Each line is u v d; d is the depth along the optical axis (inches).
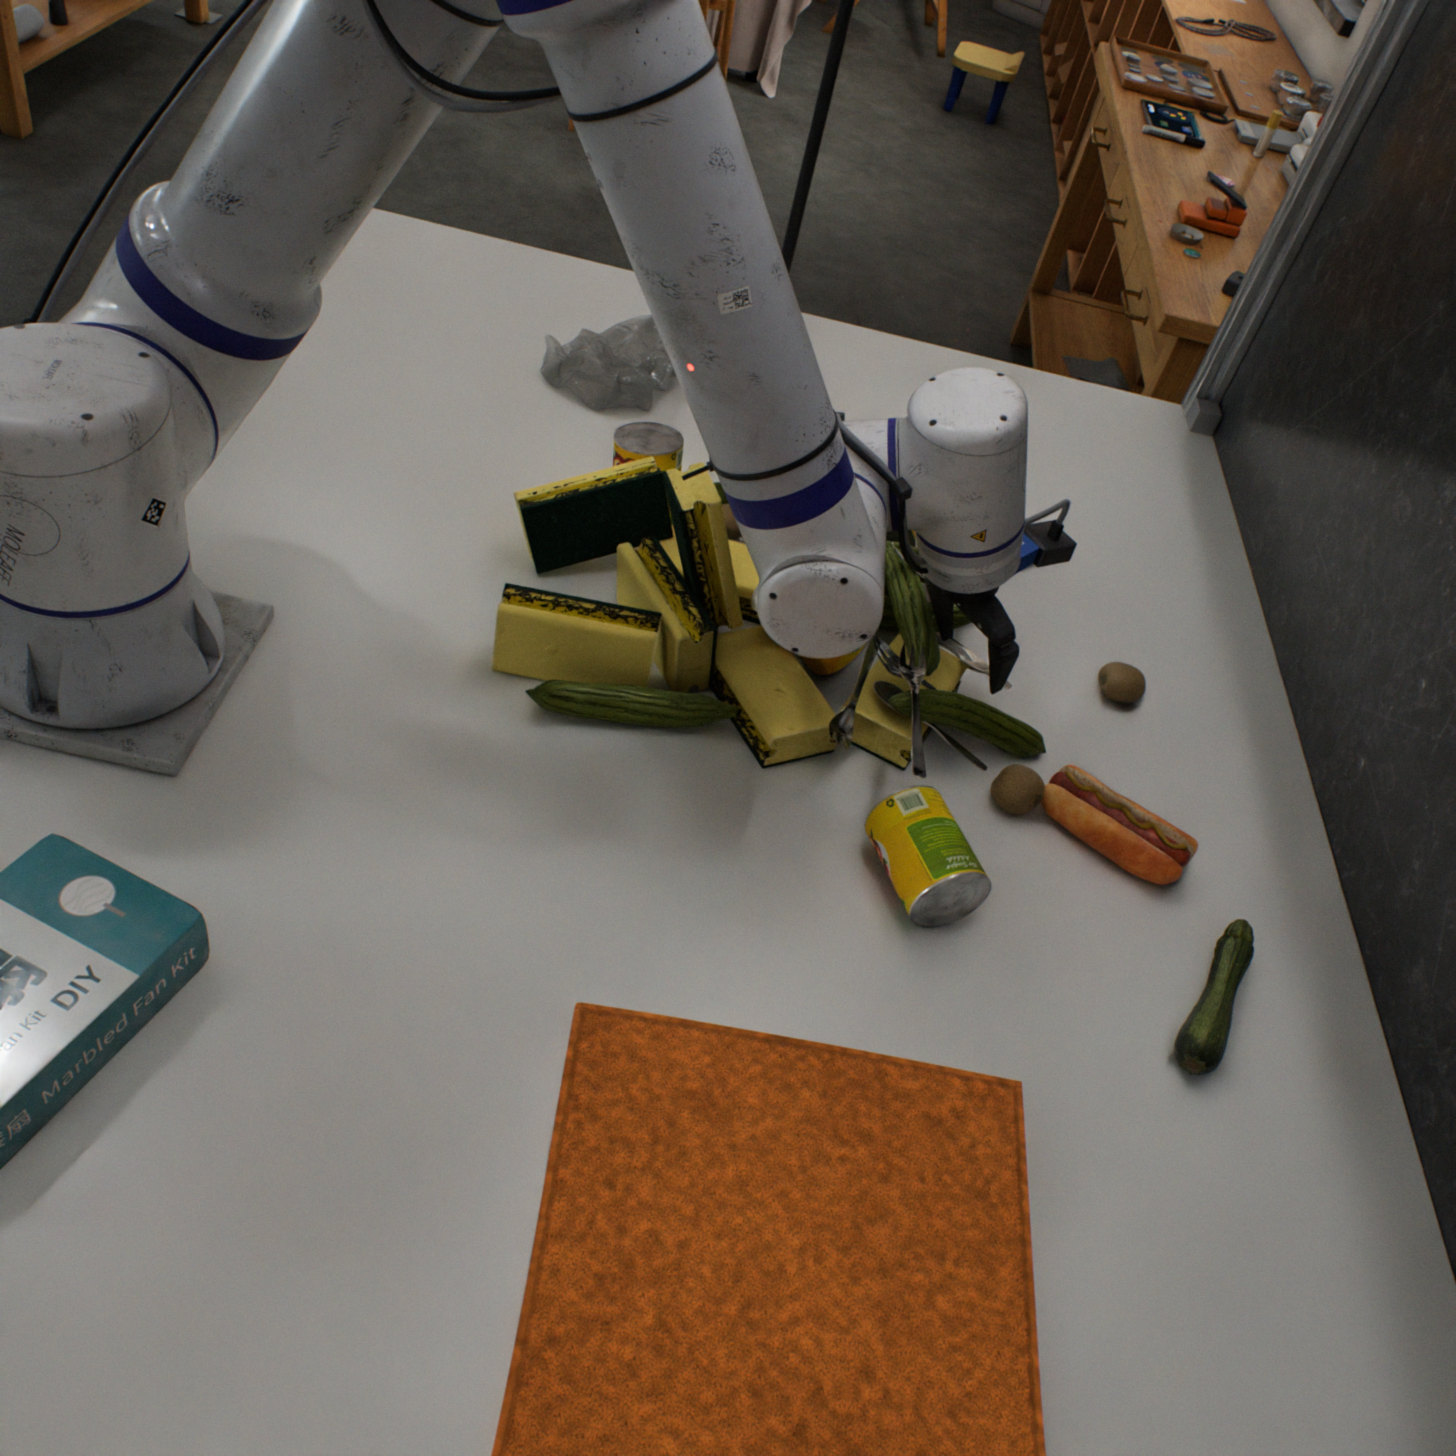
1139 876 48.20
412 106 36.95
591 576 55.07
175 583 42.58
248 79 36.84
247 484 54.87
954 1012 42.70
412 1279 33.34
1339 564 56.91
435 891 42.02
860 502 39.67
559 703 47.71
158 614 42.40
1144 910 47.66
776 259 34.46
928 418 42.40
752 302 34.18
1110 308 144.21
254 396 44.85
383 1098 36.66
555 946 41.44
